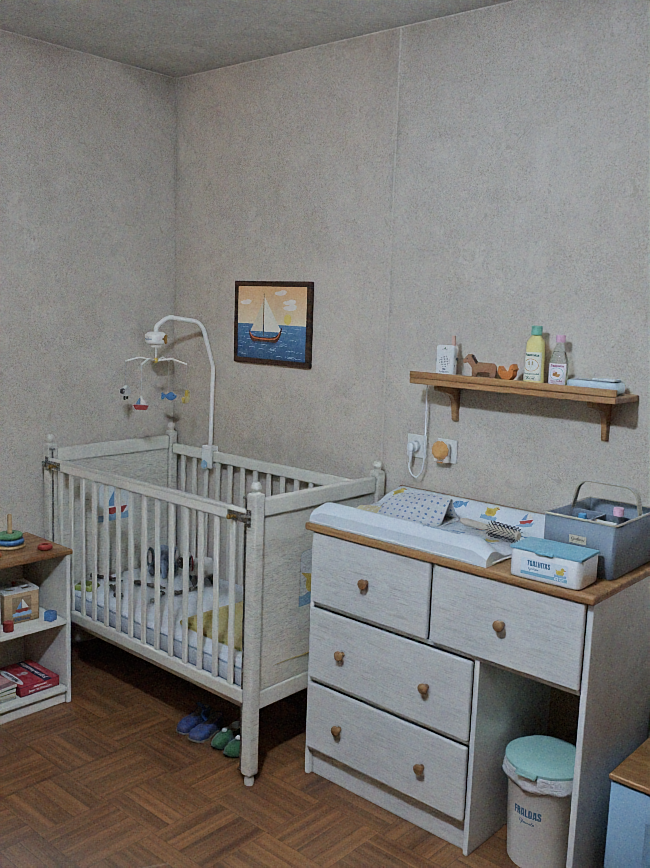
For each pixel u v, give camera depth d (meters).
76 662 3.758
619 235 2.554
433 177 2.967
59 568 3.333
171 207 3.877
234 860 2.463
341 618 2.743
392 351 3.149
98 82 3.527
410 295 3.074
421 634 2.535
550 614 2.248
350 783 2.830
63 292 3.527
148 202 3.782
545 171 2.692
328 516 2.745
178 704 3.402
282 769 2.954
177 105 3.821
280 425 3.566
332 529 2.724
